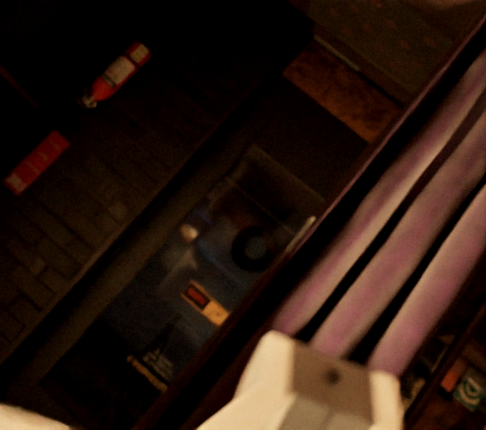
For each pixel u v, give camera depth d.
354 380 0.144
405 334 1.719
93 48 3.267
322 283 1.742
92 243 2.968
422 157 1.898
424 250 1.804
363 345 1.906
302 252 2.003
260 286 1.835
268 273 1.803
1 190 3.010
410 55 3.012
